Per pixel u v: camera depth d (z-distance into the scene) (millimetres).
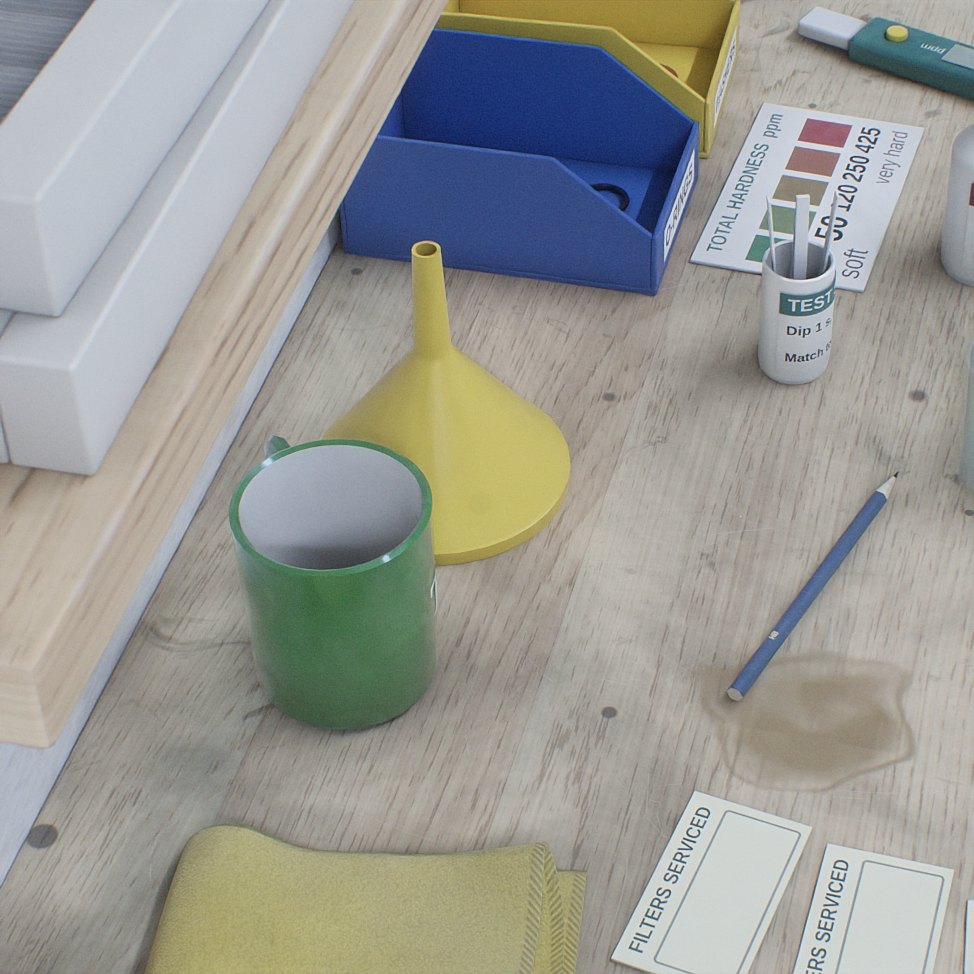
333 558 1055
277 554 1037
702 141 1313
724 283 1239
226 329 404
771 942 935
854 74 1376
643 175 1304
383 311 1232
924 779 992
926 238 1260
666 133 1290
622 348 1203
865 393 1171
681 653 1049
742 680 1025
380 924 935
